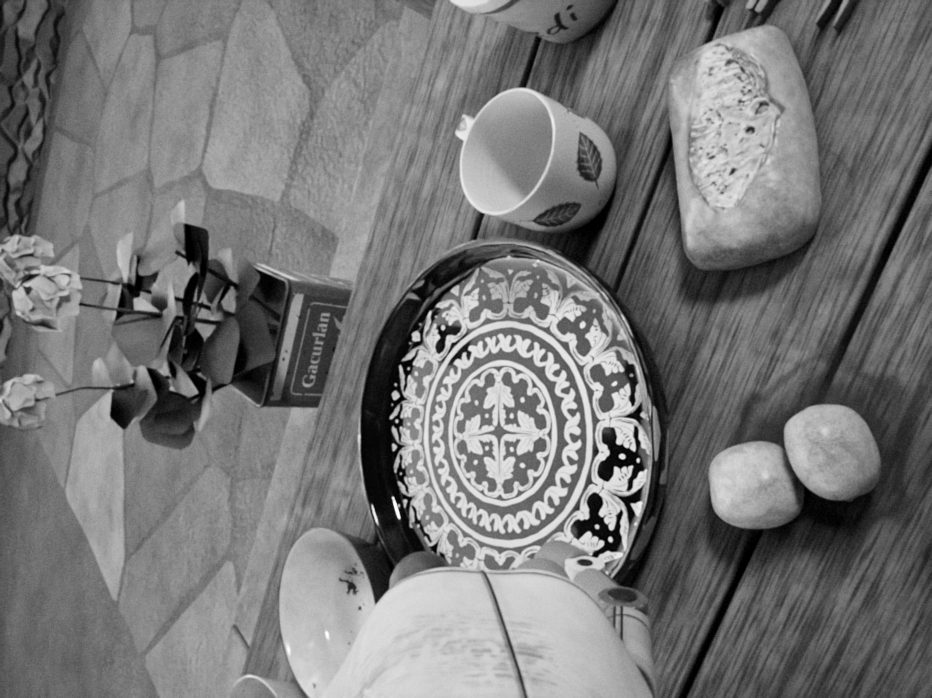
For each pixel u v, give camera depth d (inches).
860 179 14.76
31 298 22.12
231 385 32.22
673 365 17.54
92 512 139.78
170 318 25.17
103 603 131.67
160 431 28.40
